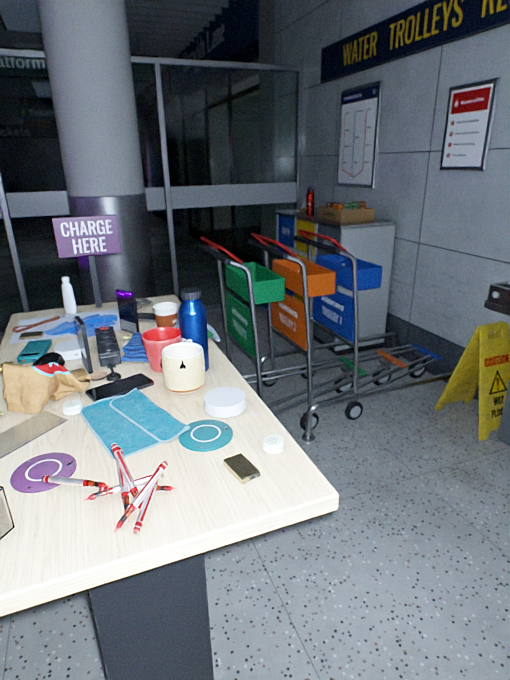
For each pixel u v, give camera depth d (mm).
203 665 997
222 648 1438
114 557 623
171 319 1385
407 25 2898
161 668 951
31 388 985
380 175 3437
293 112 4571
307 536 1859
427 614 1532
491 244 2600
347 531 1880
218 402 965
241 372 3315
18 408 992
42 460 823
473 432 2537
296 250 3910
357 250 3286
